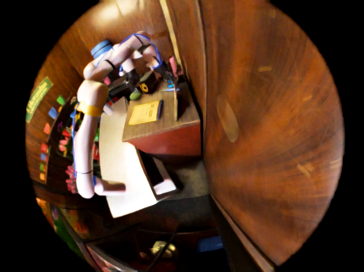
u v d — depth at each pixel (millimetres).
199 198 955
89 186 232
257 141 86
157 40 971
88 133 203
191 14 88
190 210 904
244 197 129
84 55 581
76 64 599
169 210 935
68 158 696
